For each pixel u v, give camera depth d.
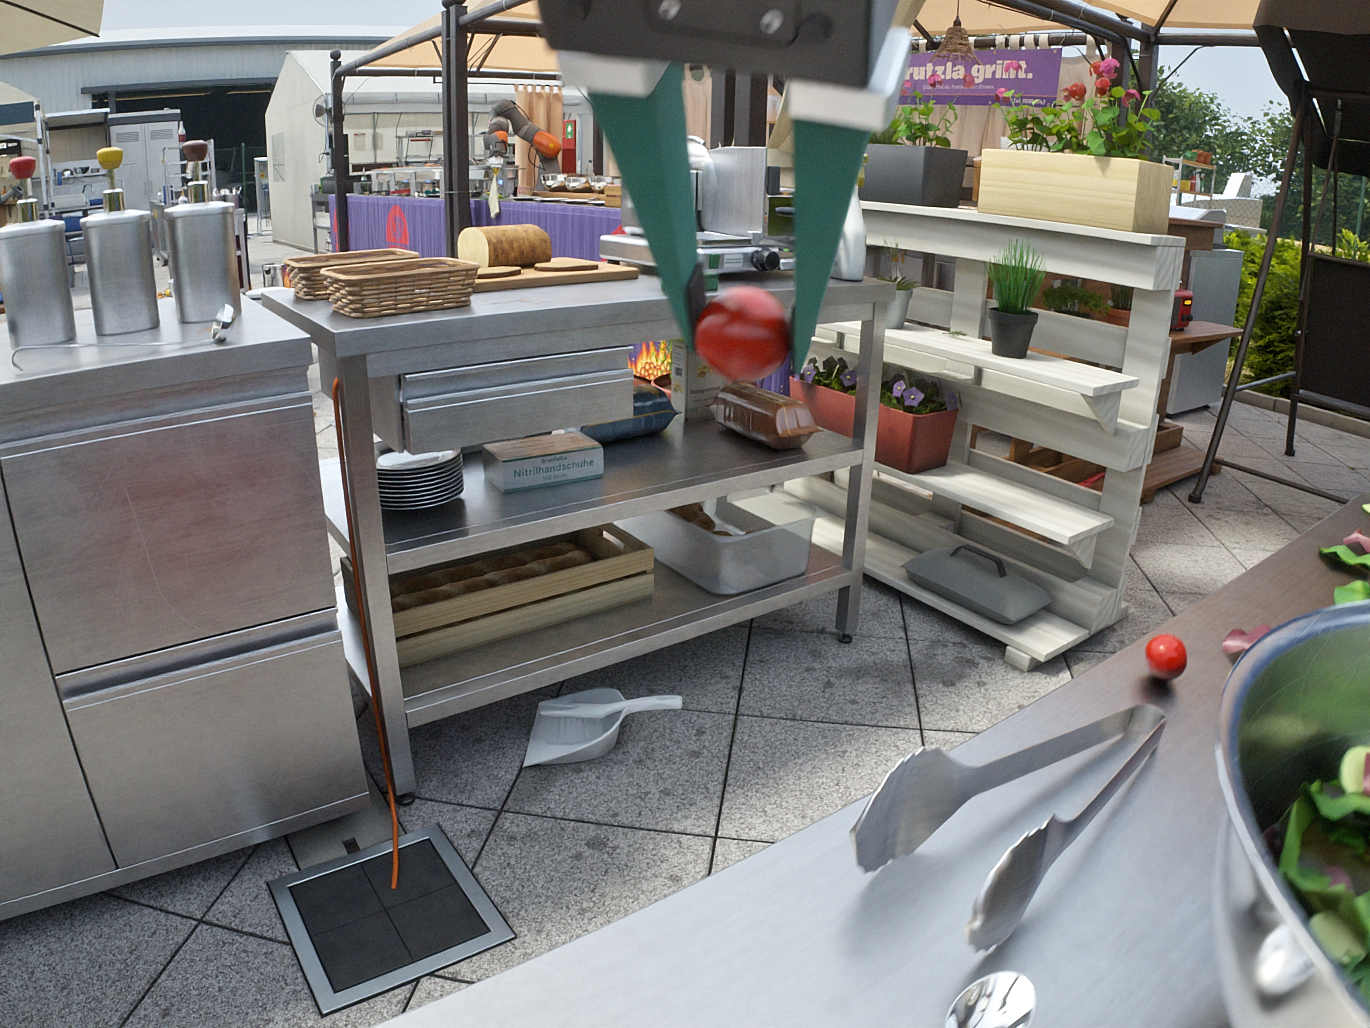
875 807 0.387
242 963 1.245
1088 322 2.158
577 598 1.896
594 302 1.533
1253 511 3.201
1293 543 0.784
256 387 1.211
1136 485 2.117
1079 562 2.323
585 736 1.829
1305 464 3.821
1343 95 2.890
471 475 1.826
